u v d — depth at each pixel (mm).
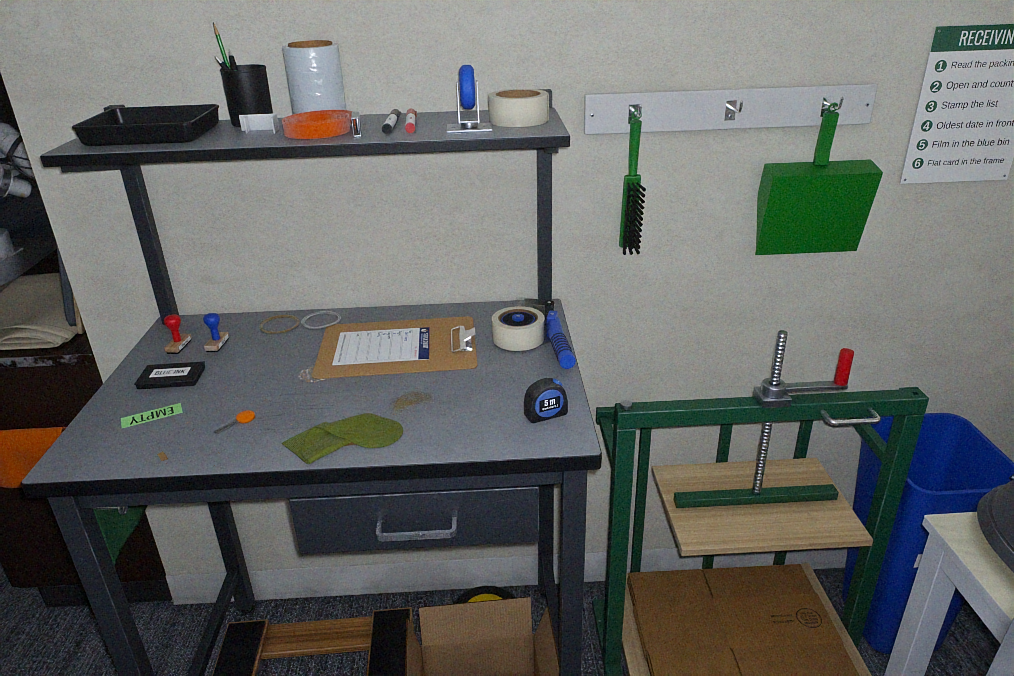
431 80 1476
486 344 1520
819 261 1701
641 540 1966
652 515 2035
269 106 1379
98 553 1268
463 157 1551
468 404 1321
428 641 1758
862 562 1742
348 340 1543
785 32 1465
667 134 1548
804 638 1776
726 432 1814
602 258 1672
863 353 1822
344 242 1626
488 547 2061
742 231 1657
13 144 2123
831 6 1447
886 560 1766
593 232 1642
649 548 2091
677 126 1524
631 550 2090
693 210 1629
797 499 1630
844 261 1704
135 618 2052
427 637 1756
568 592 1348
